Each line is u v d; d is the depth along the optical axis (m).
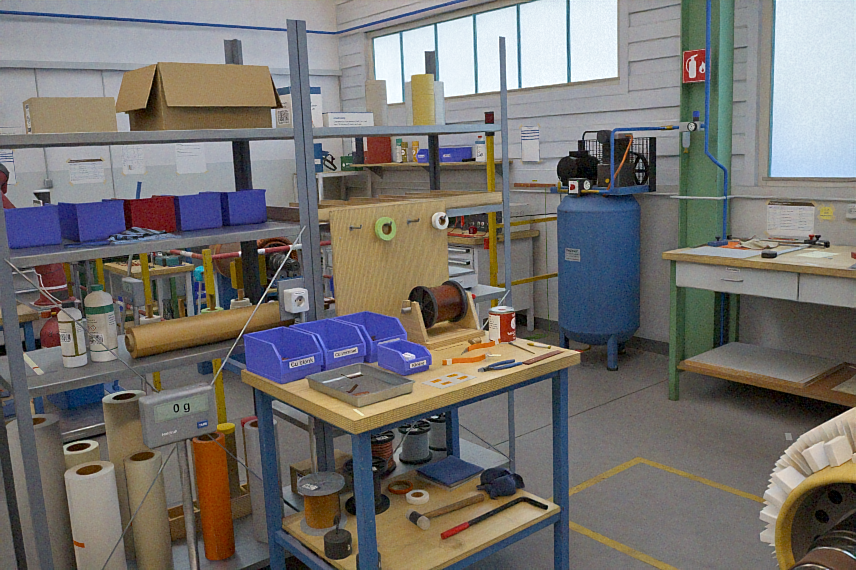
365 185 8.181
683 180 5.073
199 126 2.542
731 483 3.447
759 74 4.735
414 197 3.264
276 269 4.905
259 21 7.618
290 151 7.997
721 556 2.847
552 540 3.022
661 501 3.307
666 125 5.265
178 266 5.691
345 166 8.022
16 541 2.659
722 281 4.194
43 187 6.530
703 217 5.047
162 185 7.183
